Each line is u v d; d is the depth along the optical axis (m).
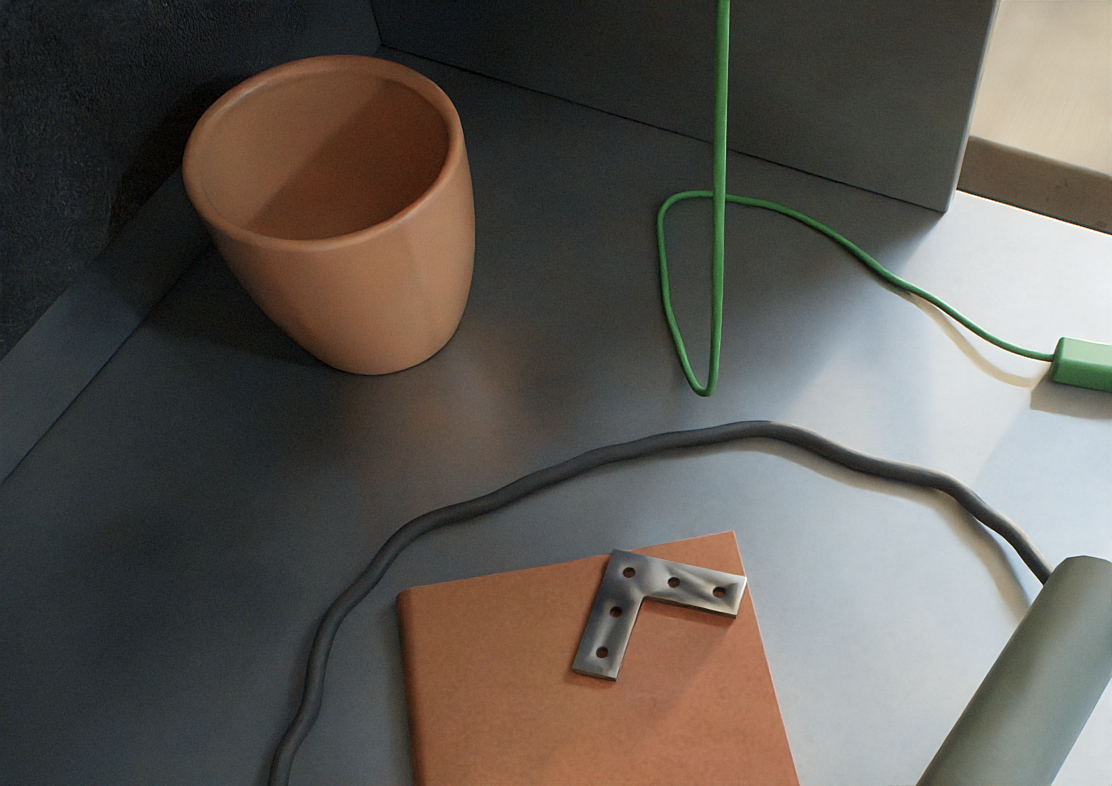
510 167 0.624
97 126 0.488
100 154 0.495
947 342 0.564
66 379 0.545
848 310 0.574
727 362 0.561
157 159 0.524
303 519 0.523
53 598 0.506
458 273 0.522
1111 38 0.665
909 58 0.537
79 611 0.503
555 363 0.562
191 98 0.530
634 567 0.493
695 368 0.559
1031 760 0.328
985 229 0.598
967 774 0.325
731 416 0.546
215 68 0.536
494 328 0.572
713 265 0.408
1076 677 0.339
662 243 0.592
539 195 0.614
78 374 0.551
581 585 0.495
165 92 0.515
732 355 0.562
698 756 0.458
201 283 0.589
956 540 0.513
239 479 0.533
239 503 0.527
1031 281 0.581
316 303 0.492
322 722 0.477
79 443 0.544
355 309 0.497
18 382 0.521
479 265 0.592
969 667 0.485
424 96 0.508
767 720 0.464
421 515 0.515
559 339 0.569
